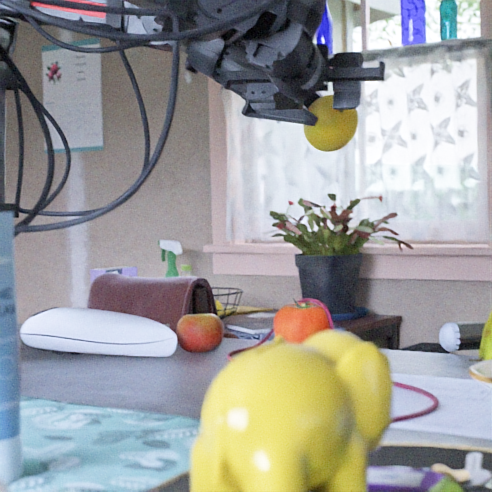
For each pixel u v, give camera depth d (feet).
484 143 9.425
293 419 1.486
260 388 1.492
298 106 3.709
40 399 2.953
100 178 11.960
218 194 10.898
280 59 3.103
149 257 11.597
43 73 12.392
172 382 3.194
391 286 9.825
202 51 4.075
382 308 9.897
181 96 11.176
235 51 4.032
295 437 1.486
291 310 3.707
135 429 2.528
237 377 1.515
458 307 9.434
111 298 8.648
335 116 3.812
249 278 10.800
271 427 1.475
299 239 9.504
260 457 1.469
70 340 3.738
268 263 10.590
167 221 11.407
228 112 10.786
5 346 2.058
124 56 4.138
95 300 8.744
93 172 12.020
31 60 12.505
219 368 3.441
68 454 2.290
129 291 8.562
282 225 9.362
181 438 2.419
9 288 2.100
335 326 8.937
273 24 3.092
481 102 9.416
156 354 3.715
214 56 4.051
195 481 1.555
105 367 3.523
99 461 2.221
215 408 1.508
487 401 2.763
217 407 1.505
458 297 9.428
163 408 2.792
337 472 1.579
